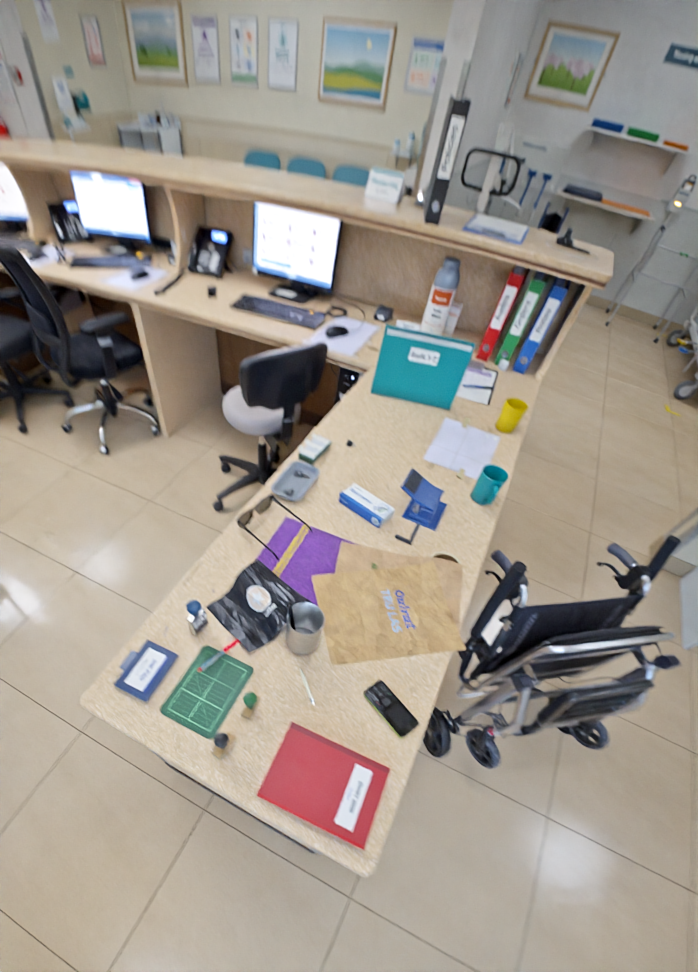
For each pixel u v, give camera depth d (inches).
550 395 120.57
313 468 45.24
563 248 51.70
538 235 54.32
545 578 80.51
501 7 85.14
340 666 33.33
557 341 58.19
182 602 35.62
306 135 142.61
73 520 80.63
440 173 47.36
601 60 114.45
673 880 53.07
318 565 38.58
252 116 144.62
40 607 69.58
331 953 47.23
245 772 28.53
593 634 39.55
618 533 89.37
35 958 44.92
